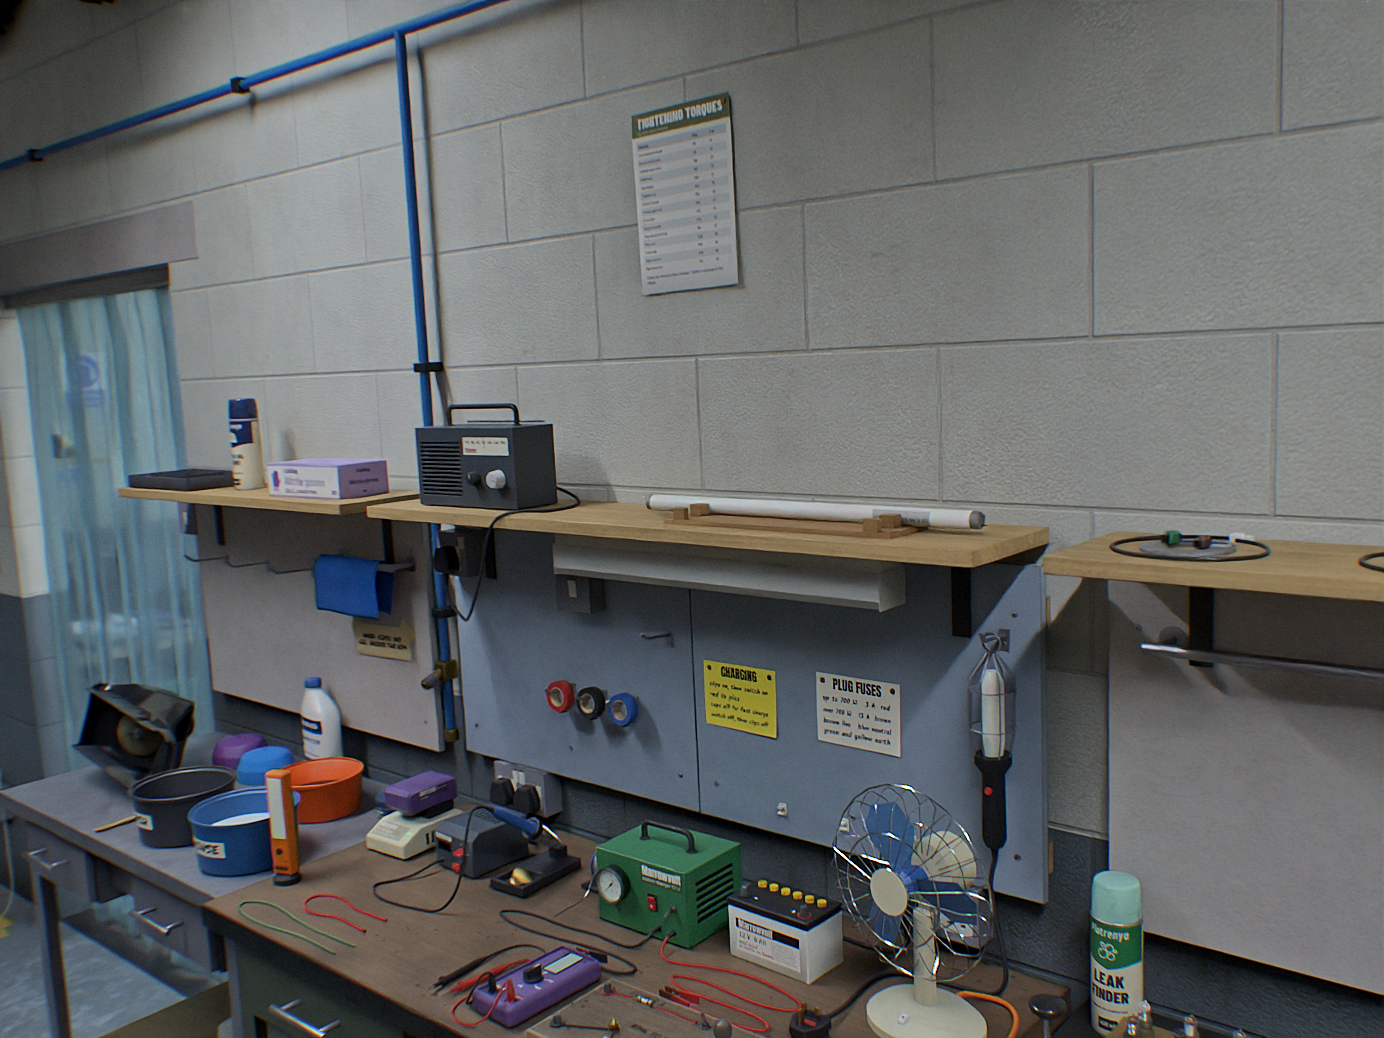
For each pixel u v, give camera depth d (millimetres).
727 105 1929
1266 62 1426
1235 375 1493
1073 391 1627
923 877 1593
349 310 2652
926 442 1780
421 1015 1731
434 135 2397
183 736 2929
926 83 1708
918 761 1818
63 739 4154
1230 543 1423
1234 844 1531
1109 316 1583
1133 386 1575
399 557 2591
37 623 4072
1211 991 1610
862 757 1882
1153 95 1513
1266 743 1491
